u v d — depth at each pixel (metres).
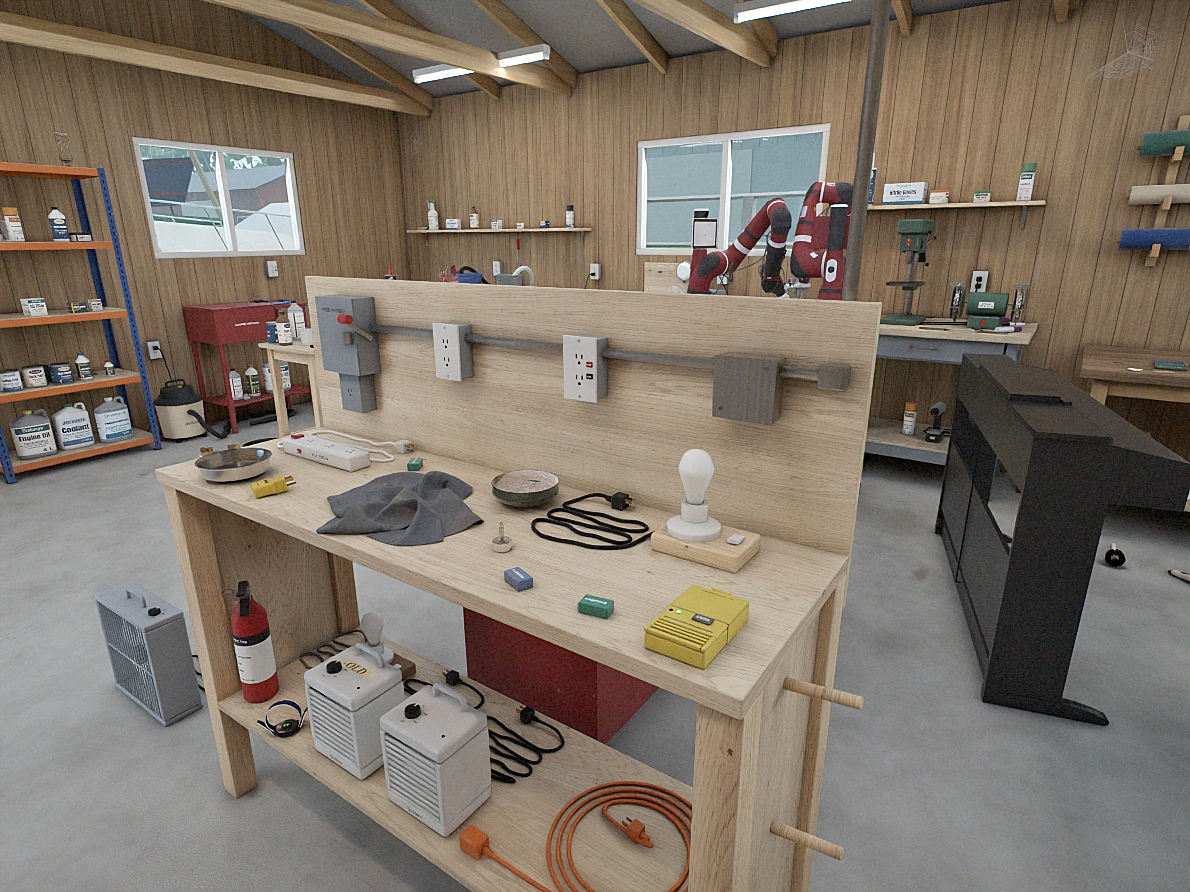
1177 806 1.741
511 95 5.523
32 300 4.077
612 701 1.770
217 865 1.592
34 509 3.688
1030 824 1.688
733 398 1.100
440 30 4.907
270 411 5.619
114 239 4.292
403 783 1.339
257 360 5.613
